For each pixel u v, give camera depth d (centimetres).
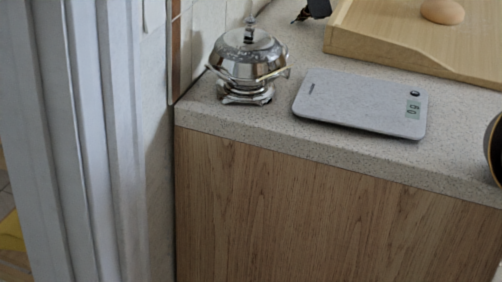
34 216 92.4
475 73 114.9
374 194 97.7
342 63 117.8
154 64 93.2
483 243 95.6
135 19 79.2
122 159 87.4
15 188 90.2
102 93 80.1
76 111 77.5
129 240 97.2
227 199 109.3
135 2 77.9
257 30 102.0
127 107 85.4
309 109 100.0
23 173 87.4
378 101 103.6
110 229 93.1
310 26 130.8
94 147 82.1
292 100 105.4
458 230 95.9
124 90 83.2
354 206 100.5
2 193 213.2
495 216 92.1
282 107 103.3
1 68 77.1
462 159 94.5
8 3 69.1
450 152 95.8
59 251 93.1
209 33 109.4
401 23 131.5
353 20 130.7
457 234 96.4
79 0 69.3
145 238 102.6
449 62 117.8
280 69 99.2
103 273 95.5
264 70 98.1
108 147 85.6
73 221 89.5
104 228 91.3
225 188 108.0
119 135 84.6
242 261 117.1
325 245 107.5
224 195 109.0
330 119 98.0
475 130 101.6
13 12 69.6
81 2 69.7
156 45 92.1
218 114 100.3
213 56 100.4
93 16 72.9
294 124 99.4
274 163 101.2
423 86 112.7
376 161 94.1
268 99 103.7
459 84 114.5
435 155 94.9
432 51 121.2
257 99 102.5
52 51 72.5
